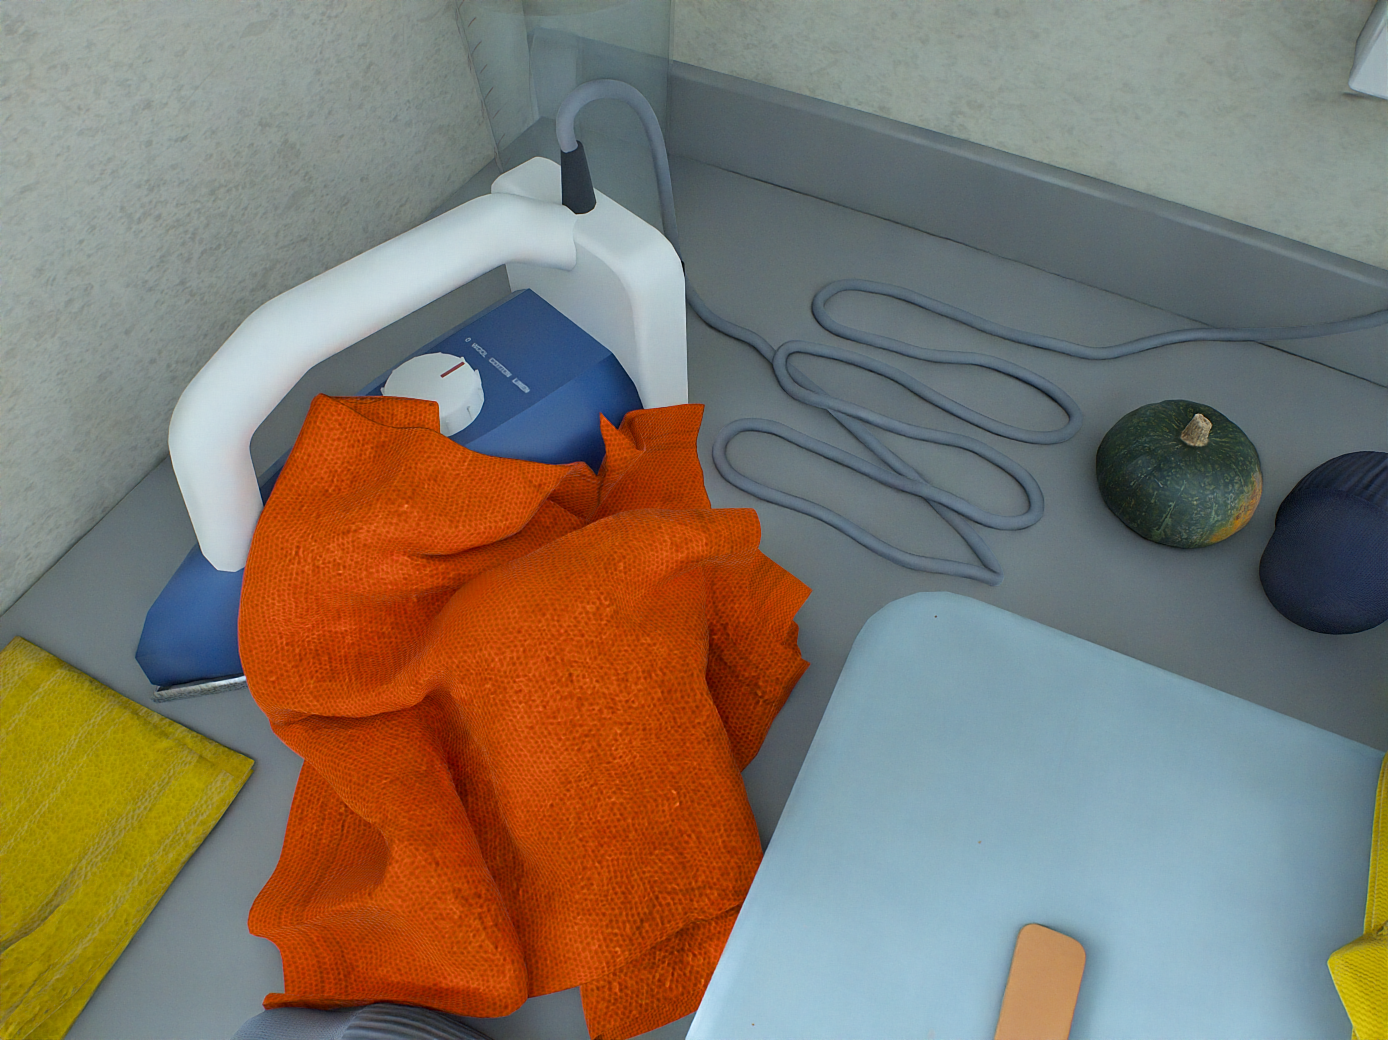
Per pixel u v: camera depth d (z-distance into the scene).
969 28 0.458
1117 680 0.277
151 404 0.440
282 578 0.330
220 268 0.445
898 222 0.552
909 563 0.408
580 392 0.398
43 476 0.401
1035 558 0.415
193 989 0.314
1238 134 0.432
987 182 0.503
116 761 0.355
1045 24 0.438
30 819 0.343
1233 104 0.423
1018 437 0.451
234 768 0.356
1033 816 0.254
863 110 0.522
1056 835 0.251
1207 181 0.456
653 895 0.320
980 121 0.493
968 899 0.241
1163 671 0.280
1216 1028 0.221
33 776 0.352
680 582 0.354
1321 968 0.228
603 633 0.318
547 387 0.395
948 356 0.481
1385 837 0.241
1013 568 0.412
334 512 0.339
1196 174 0.456
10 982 0.301
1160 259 0.486
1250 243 0.455
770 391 0.476
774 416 0.466
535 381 0.397
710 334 0.500
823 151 0.540
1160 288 0.499
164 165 0.395
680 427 0.438
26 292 0.361
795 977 0.231
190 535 0.427
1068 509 0.431
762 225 0.555
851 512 0.431
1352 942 0.218
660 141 0.390
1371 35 0.346
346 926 0.315
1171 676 0.279
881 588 0.407
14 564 0.404
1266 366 0.484
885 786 0.259
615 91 0.350
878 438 0.457
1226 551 0.416
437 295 0.338
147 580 0.413
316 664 0.346
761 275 0.528
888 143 0.515
